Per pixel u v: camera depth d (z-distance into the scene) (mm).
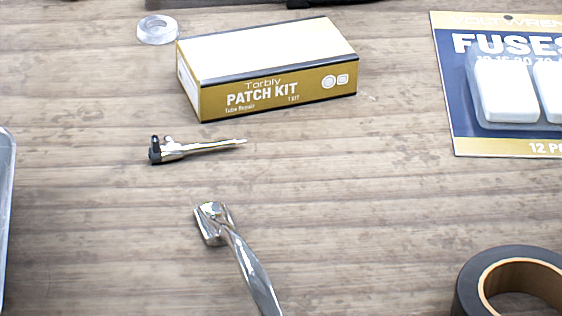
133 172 500
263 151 517
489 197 486
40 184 490
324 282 435
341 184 494
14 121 536
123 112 545
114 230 462
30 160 507
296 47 559
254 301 391
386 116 545
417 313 418
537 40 614
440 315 417
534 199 484
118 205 478
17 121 536
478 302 398
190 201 482
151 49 602
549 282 418
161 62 590
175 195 485
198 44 560
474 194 488
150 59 593
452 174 502
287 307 421
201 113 534
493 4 656
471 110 548
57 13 638
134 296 425
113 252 449
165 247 453
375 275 439
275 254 450
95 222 467
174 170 502
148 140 524
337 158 513
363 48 607
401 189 491
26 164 504
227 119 541
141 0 655
